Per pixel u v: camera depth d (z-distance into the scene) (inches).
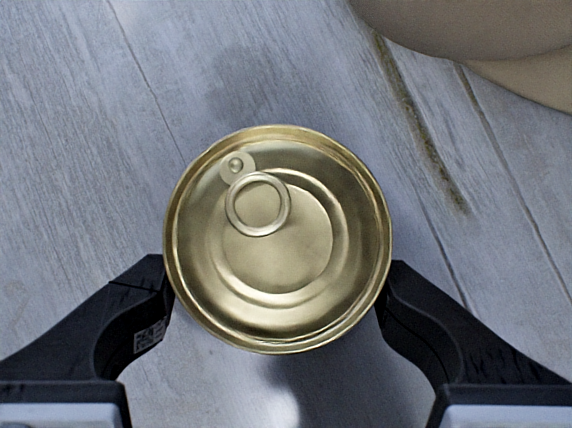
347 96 10.72
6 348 10.59
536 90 10.20
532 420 4.36
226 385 10.43
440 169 10.59
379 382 10.36
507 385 4.66
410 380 10.35
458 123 10.63
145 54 10.88
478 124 10.62
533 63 10.07
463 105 10.65
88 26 10.95
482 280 10.43
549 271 10.41
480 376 5.21
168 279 6.50
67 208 10.73
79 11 10.97
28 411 4.15
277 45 10.83
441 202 10.55
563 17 8.74
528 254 10.44
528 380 5.20
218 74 10.82
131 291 6.11
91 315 5.69
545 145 10.56
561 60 9.95
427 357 6.26
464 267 10.46
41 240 10.70
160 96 10.82
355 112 10.70
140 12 10.94
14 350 10.58
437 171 10.59
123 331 5.92
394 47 10.76
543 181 10.52
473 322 5.96
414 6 9.32
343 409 10.35
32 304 10.63
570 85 10.02
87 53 10.91
